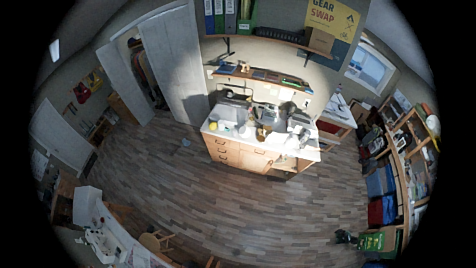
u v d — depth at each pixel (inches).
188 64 48.57
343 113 49.78
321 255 33.61
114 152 74.58
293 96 45.79
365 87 63.73
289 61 34.97
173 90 65.86
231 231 49.44
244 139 42.71
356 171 63.77
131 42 53.05
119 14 23.41
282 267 34.00
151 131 89.25
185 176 67.92
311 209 53.49
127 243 20.29
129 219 45.51
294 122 43.59
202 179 67.28
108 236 17.30
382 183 38.25
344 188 57.69
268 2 20.90
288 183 64.99
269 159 47.85
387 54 29.00
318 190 60.15
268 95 49.96
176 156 76.07
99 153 72.08
